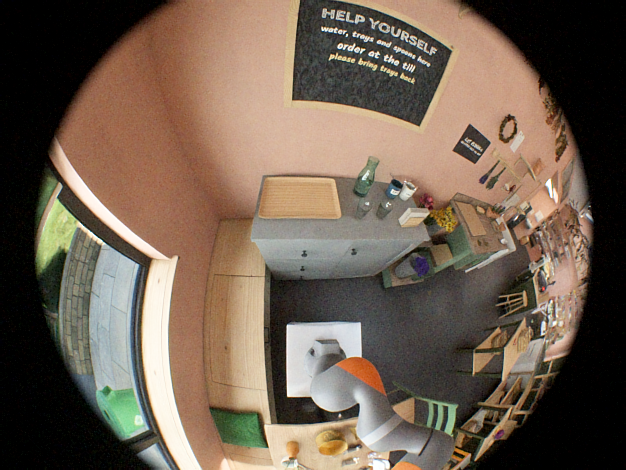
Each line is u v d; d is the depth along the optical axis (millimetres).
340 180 933
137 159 320
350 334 798
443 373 1051
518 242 2543
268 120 597
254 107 525
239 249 1134
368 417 234
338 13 149
